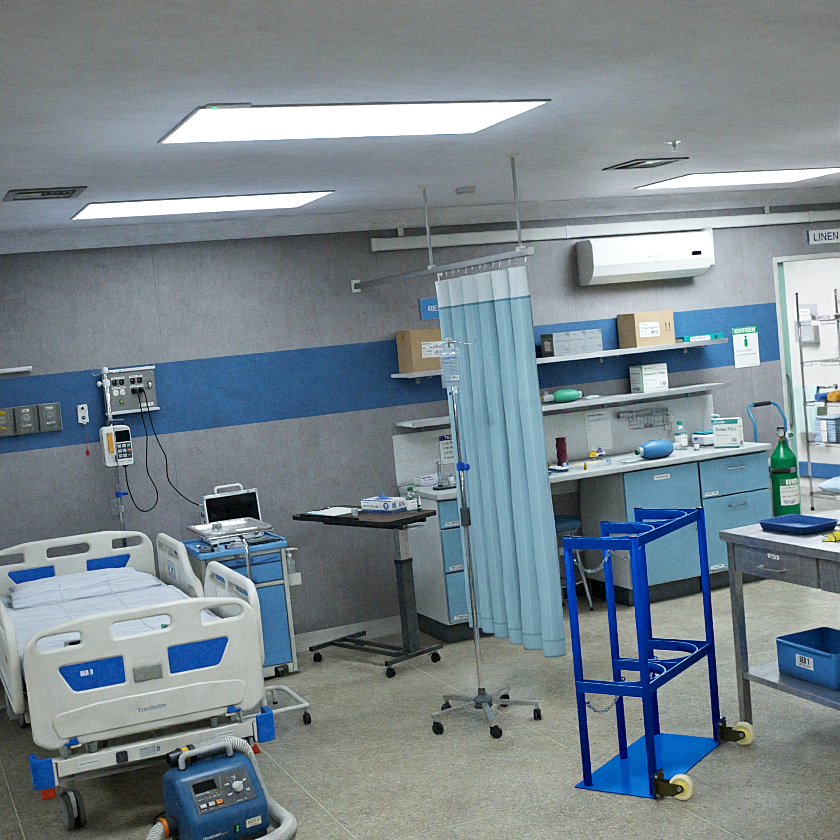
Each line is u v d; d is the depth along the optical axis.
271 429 7.582
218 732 5.031
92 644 4.851
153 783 5.528
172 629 4.971
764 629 7.120
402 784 5.231
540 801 4.898
